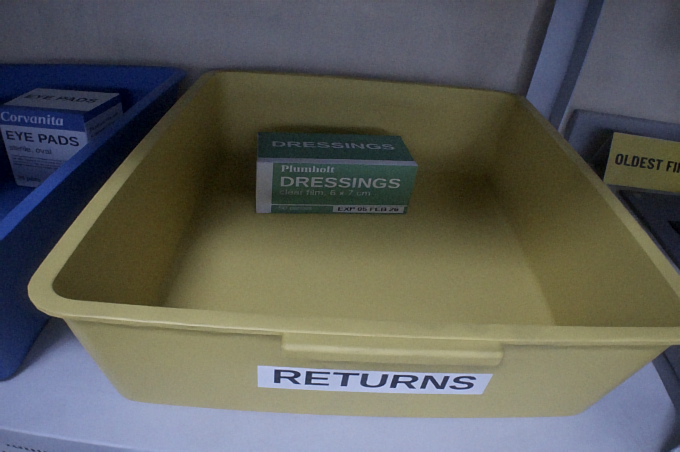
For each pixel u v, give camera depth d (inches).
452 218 18.50
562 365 9.27
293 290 14.41
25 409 10.10
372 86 19.52
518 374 9.48
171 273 14.44
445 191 20.20
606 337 8.24
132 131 15.52
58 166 17.01
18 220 9.60
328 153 17.20
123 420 10.29
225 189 18.85
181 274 14.53
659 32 21.00
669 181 22.60
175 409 10.74
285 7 20.81
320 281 14.85
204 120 17.81
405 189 17.63
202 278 14.47
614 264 11.77
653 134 23.97
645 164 22.42
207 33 21.58
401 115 20.29
